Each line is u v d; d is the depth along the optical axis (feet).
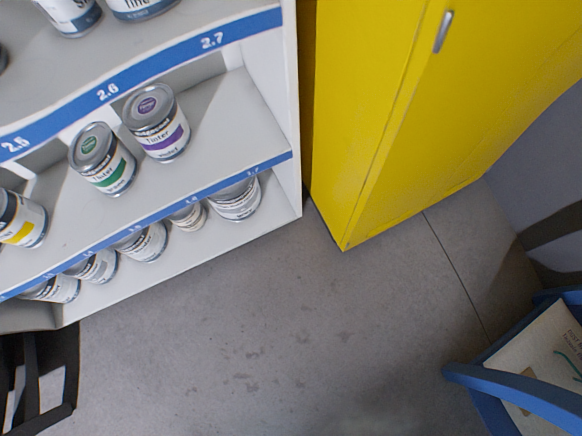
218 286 3.461
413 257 3.521
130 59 0.952
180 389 3.046
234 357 3.188
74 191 2.021
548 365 2.403
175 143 1.940
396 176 1.832
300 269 3.512
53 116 0.940
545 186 2.786
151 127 1.688
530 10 0.830
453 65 0.965
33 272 1.805
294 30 1.203
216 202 2.882
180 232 3.340
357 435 2.842
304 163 3.175
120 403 2.949
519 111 1.873
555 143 2.456
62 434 2.834
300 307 3.369
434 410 2.891
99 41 1.013
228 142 2.104
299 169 2.417
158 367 3.130
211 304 3.392
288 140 2.073
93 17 1.018
